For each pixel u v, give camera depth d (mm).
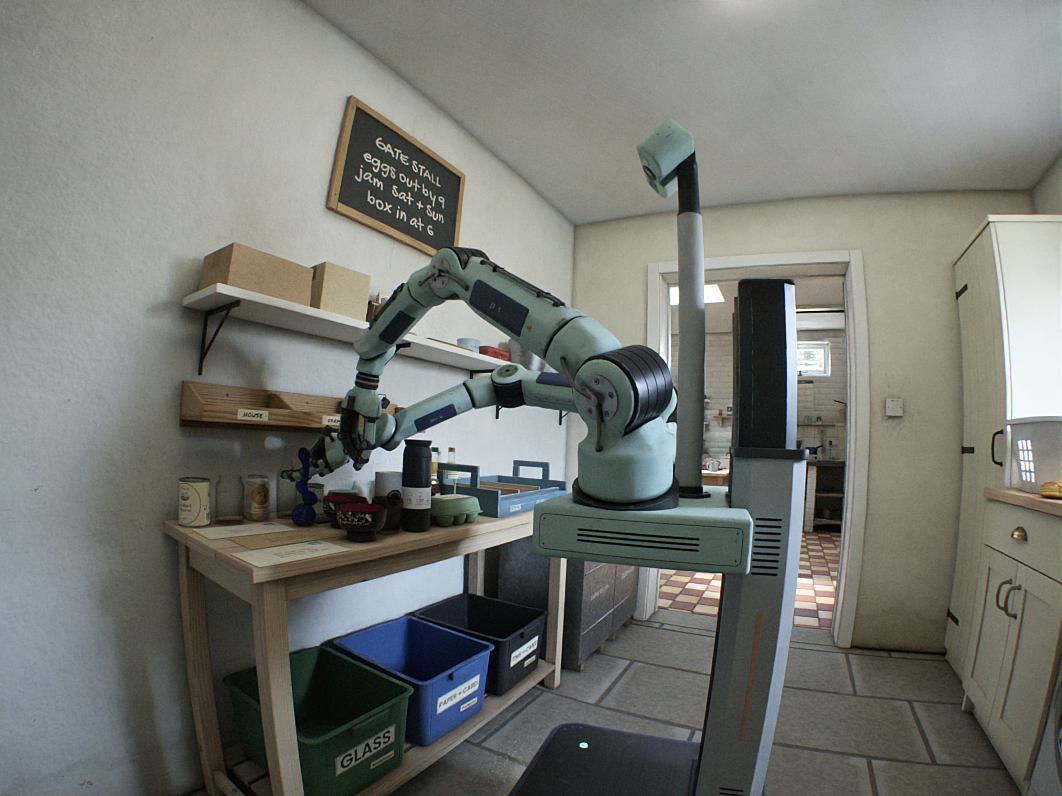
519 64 1533
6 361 651
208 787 923
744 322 756
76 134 713
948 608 1844
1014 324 1380
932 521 1929
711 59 1421
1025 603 1033
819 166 1983
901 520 2006
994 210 1809
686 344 876
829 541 4714
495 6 1251
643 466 667
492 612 1892
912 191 2014
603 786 887
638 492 676
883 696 1556
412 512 1156
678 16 1244
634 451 667
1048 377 1308
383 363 1113
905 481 2011
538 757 993
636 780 906
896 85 1339
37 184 663
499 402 1287
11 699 602
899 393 2051
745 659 694
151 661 896
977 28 977
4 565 635
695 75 1518
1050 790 684
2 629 614
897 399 2034
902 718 1377
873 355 2122
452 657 1513
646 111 1773
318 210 1344
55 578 725
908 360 2034
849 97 1471
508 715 1579
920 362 2004
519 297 765
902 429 2035
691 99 1661
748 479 718
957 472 1886
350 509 1071
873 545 2063
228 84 1017
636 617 2616
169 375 979
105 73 735
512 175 2325
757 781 672
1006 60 1050
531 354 2177
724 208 2528
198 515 944
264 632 752
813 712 1520
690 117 1779
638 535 658
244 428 1157
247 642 1141
